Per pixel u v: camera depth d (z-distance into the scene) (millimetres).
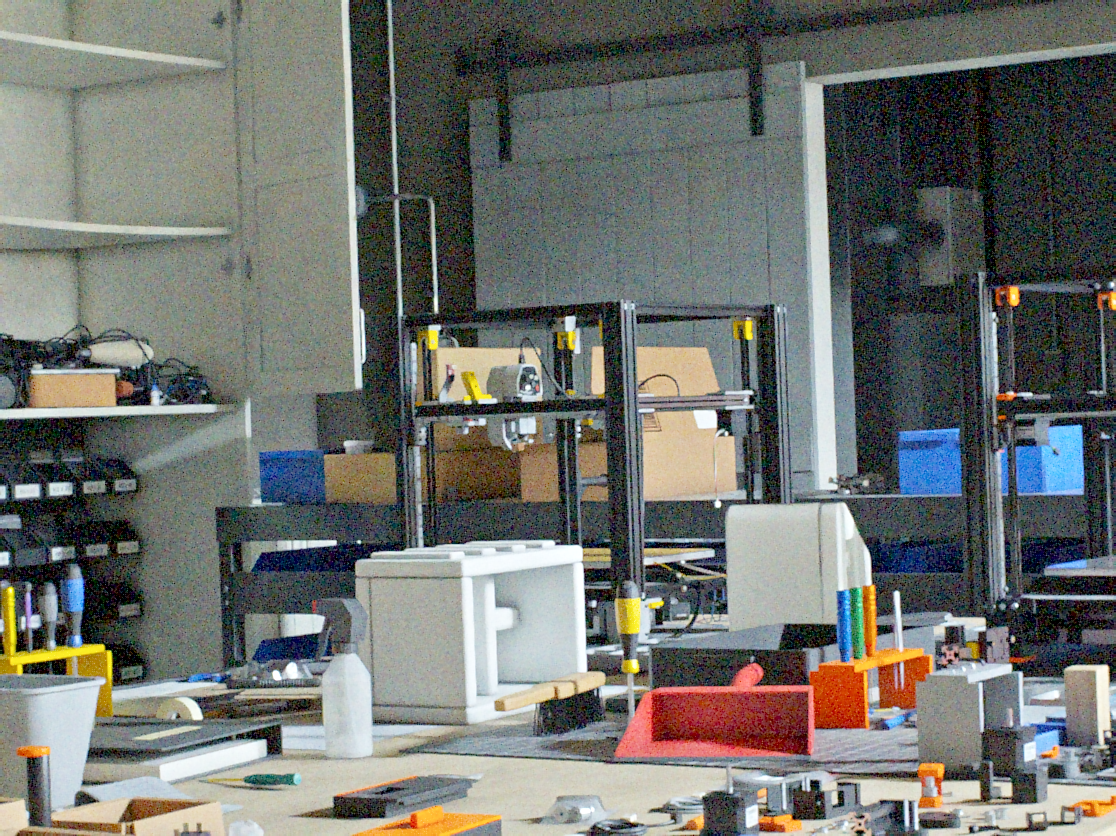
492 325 4577
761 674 3155
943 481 5210
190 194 6780
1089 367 4027
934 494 5224
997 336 8258
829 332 7080
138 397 6484
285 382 6546
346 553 6205
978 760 2670
